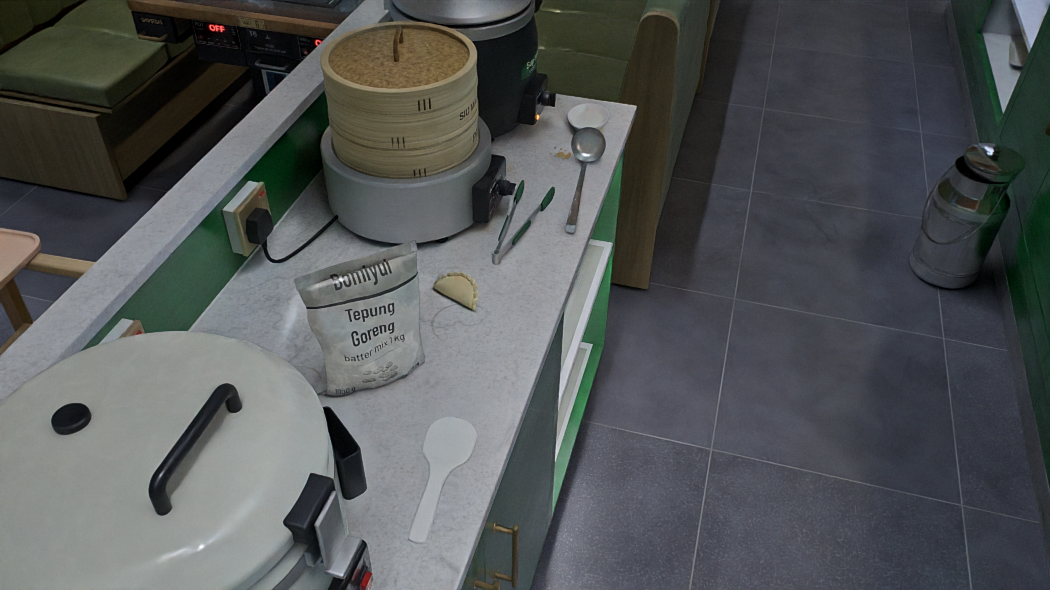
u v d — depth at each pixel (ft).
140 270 3.943
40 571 2.357
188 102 10.619
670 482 7.082
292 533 2.585
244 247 4.663
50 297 8.658
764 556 6.586
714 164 10.593
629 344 8.262
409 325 4.030
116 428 2.696
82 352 2.978
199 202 4.334
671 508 6.896
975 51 11.321
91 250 9.217
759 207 9.939
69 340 3.602
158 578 2.371
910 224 9.732
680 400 7.744
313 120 5.332
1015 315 8.248
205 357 2.951
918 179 10.403
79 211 9.728
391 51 4.678
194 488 2.548
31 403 2.790
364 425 4.013
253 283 4.744
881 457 7.297
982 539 6.719
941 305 8.728
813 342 8.312
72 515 2.472
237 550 2.470
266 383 2.873
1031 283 7.803
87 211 9.729
